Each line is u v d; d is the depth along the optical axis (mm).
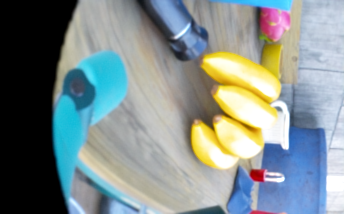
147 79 130
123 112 104
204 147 210
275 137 432
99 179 165
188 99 206
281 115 434
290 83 874
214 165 239
